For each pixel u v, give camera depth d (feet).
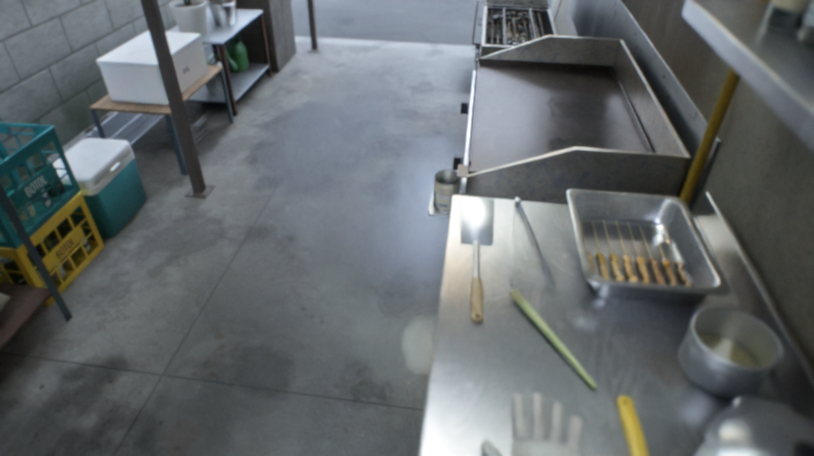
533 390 2.851
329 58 14.602
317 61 14.412
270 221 8.624
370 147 10.612
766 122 3.429
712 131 3.942
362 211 8.865
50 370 6.248
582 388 2.863
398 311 7.058
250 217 8.707
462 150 10.544
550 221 4.067
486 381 2.895
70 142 10.698
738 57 2.409
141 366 6.309
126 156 8.374
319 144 10.696
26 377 6.165
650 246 3.830
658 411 2.752
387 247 8.119
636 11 6.539
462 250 3.782
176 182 9.534
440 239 8.272
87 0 10.838
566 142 5.308
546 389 2.856
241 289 7.366
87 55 10.991
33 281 6.764
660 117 4.944
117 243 8.145
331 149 10.536
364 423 5.736
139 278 7.525
